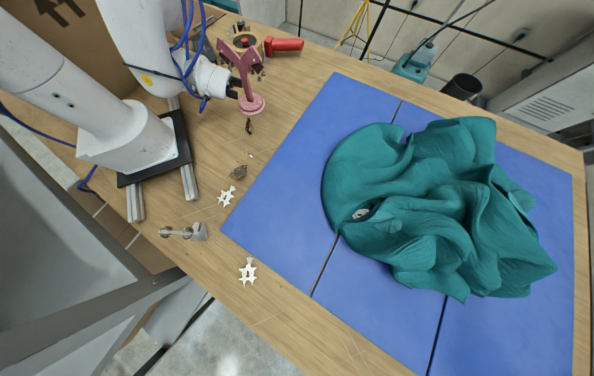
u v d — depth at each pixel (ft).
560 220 0.964
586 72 2.921
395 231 0.756
